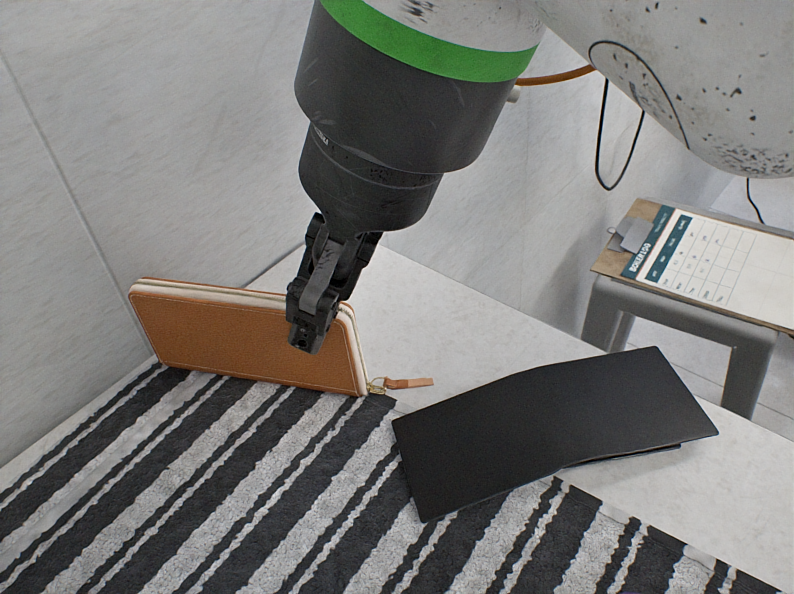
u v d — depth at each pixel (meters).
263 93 0.579
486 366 0.518
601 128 1.069
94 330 0.542
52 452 0.488
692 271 1.115
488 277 1.057
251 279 0.656
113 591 0.410
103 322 0.546
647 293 1.093
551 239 1.191
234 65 0.546
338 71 0.296
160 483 0.462
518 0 0.241
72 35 0.442
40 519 0.450
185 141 0.539
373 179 0.335
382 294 0.585
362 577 0.404
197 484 0.459
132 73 0.483
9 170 0.444
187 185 0.556
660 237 1.182
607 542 0.407
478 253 0.999
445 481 0.436
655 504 0.426
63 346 0.526
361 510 0.435
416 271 0.603
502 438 0.446
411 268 0.606
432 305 0.570
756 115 0.171
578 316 1.475
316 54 0.304
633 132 1.295
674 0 0.171
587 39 0.208
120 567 0.421
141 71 0.487
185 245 0.579
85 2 0.440
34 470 0.479
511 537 0.414
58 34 0.435
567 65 0.983
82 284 0.518
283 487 0.452
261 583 0.406
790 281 1.080
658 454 0.451
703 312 1.053
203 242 0.593
